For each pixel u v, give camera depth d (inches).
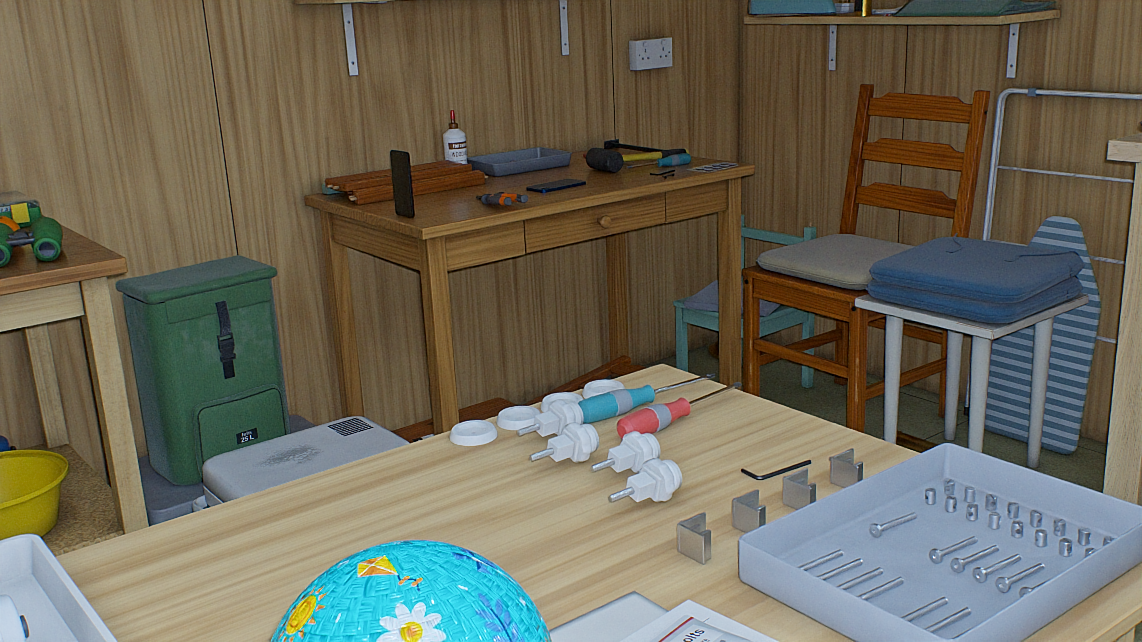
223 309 97.78
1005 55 117.25
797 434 49.82
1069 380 114.07
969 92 121.36
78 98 98.31
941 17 110.61
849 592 36.98
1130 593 36.53
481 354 130.44
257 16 106.43
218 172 107.13
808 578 35.40
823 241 126.51
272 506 45.21
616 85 134.67
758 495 42.29
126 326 104.77
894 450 47.77
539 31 126.32
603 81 133.34
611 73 133.84
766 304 129.23
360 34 113.17
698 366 145.40
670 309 147.88
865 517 41.85
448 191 110.67
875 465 46.44
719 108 145.94
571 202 103.93
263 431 101.33
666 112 140.45
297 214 112.90
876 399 131.87
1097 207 112.98
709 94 144.34
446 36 119.20
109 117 100.17
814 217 141.96
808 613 35.74
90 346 80.01
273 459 89.16
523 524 42.76
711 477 45.99
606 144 132.07
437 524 43.07
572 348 138.81
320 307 116.54
